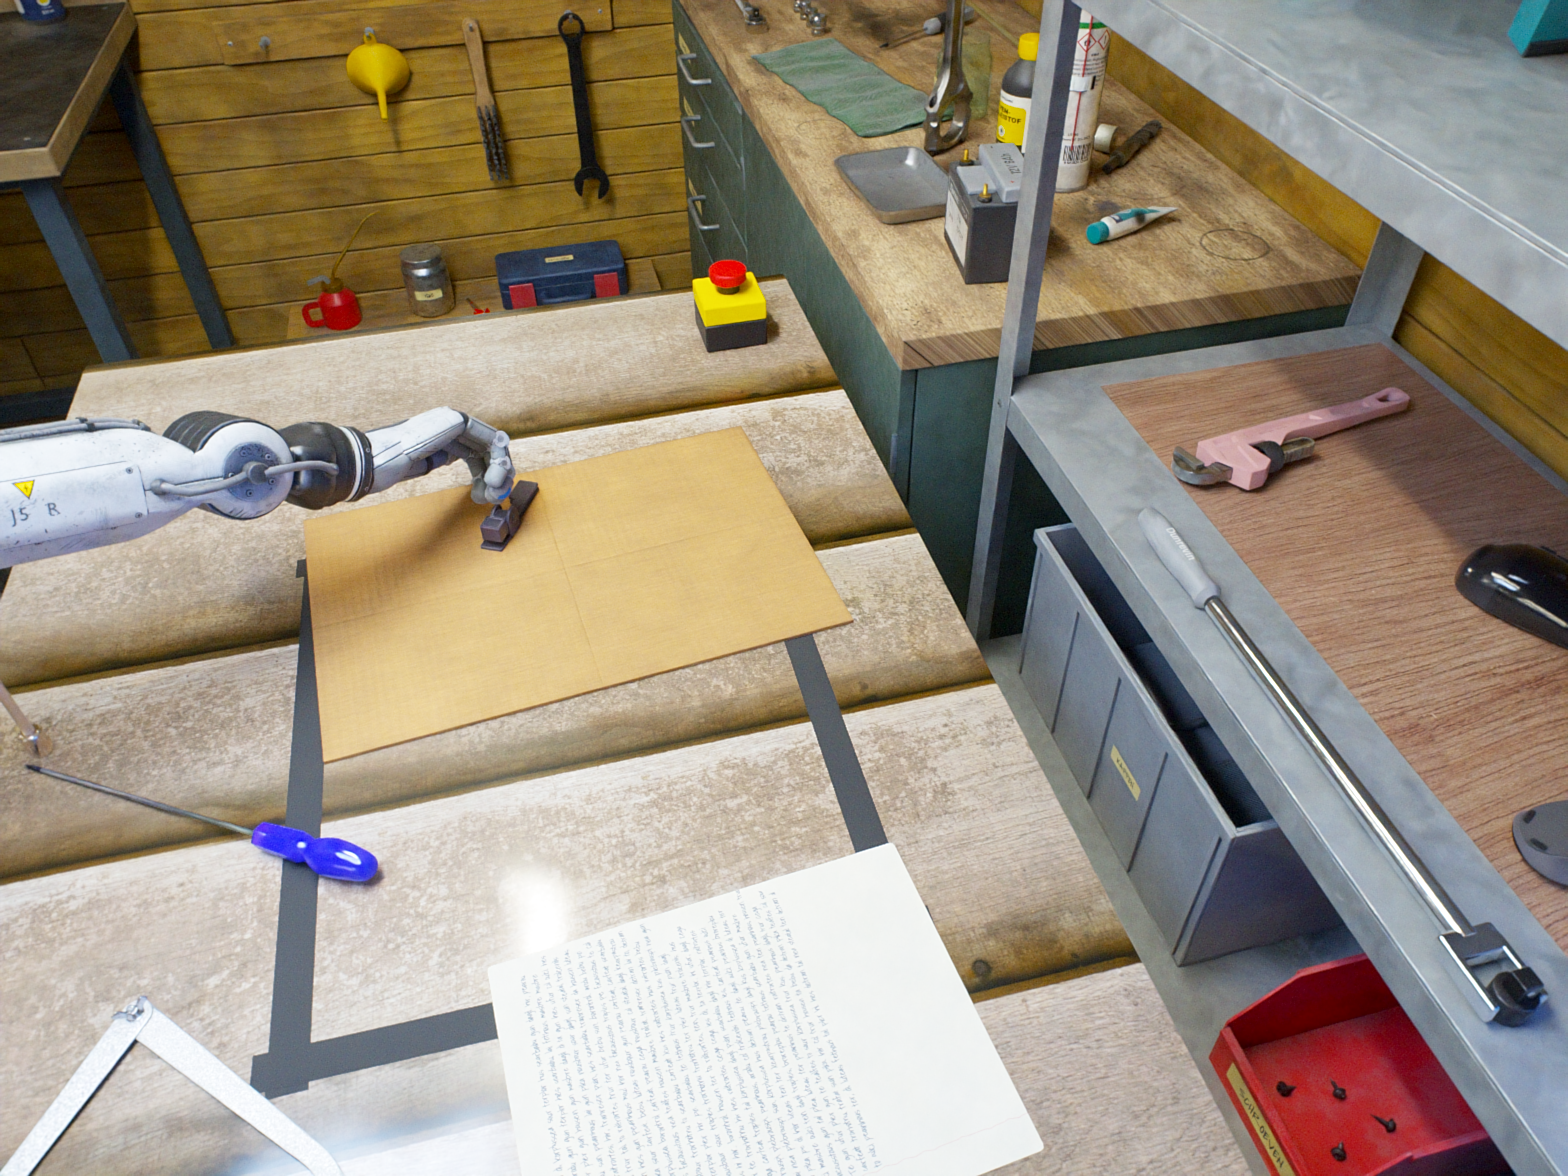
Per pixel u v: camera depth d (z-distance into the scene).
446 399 1.205
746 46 1.783
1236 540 0.975
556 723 0.879
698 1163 0.641
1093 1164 0.640
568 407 1.192
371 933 0.750
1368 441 1.076
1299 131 0.659
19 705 0.898
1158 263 1.255
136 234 2.248
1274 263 1.252
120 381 1.237
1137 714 1.088
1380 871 0.738
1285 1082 1.016
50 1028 0.704
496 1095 0.672
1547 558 0.893
